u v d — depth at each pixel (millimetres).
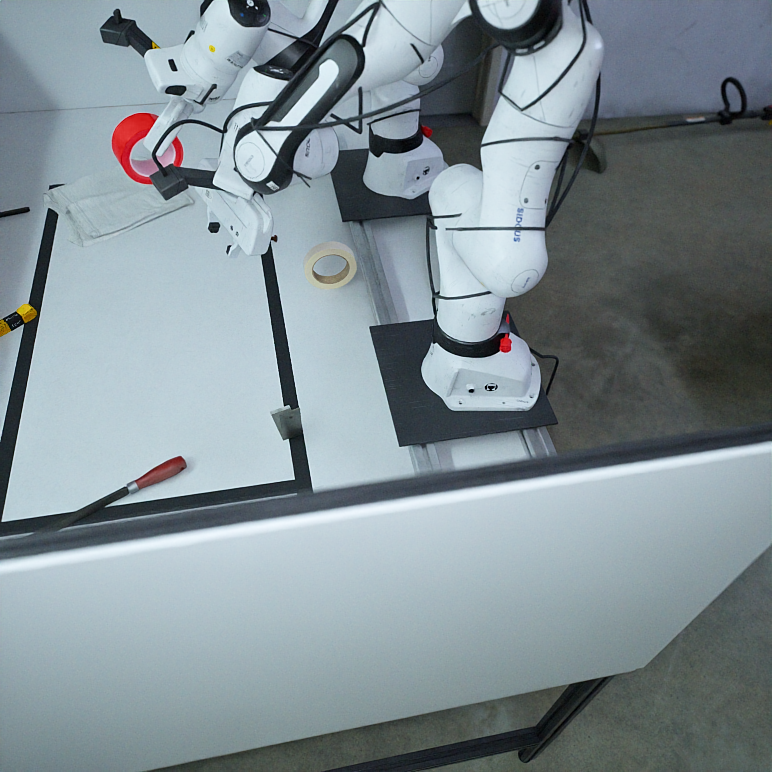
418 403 1237
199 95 1071
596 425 2191
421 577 583
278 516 473
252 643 623
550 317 2502
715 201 3010
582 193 3013
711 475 539
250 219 1113
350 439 1238
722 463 527
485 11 765
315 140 1006
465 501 492
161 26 1814
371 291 1433
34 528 1103
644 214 2929
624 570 667
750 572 1883
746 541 671
